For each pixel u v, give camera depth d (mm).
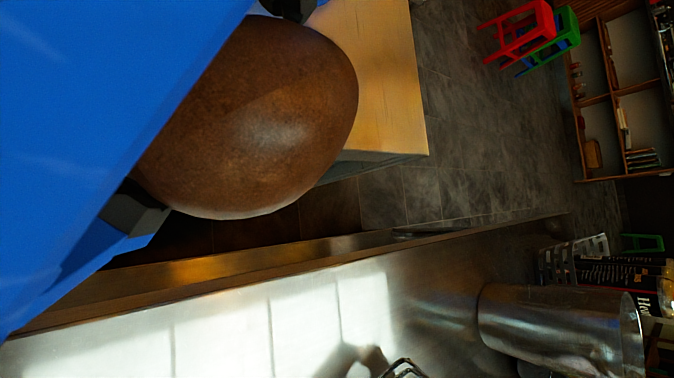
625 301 351
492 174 2252
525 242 549
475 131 2174
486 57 2476
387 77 332
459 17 2264
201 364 197
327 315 263
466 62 2235
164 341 186
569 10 2271
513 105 2705
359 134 292
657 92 3168
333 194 1279
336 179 506
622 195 5041
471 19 2394
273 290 235
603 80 3526
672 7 4532
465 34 2289
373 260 306
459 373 371
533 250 567
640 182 4863
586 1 3408
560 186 3237
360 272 293
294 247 909
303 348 244
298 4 80
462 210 1914
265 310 229
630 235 4684
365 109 303
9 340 147
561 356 327
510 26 2481
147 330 182
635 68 3301
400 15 364
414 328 331
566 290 356
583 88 3683
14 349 148
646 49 3227
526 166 2701
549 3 3750
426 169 1729
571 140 3596
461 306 393
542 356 345
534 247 572
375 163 388
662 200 4665
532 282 544
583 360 309
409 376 316
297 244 917
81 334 163
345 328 273
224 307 211
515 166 2545
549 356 338
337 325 268
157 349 184
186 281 716
